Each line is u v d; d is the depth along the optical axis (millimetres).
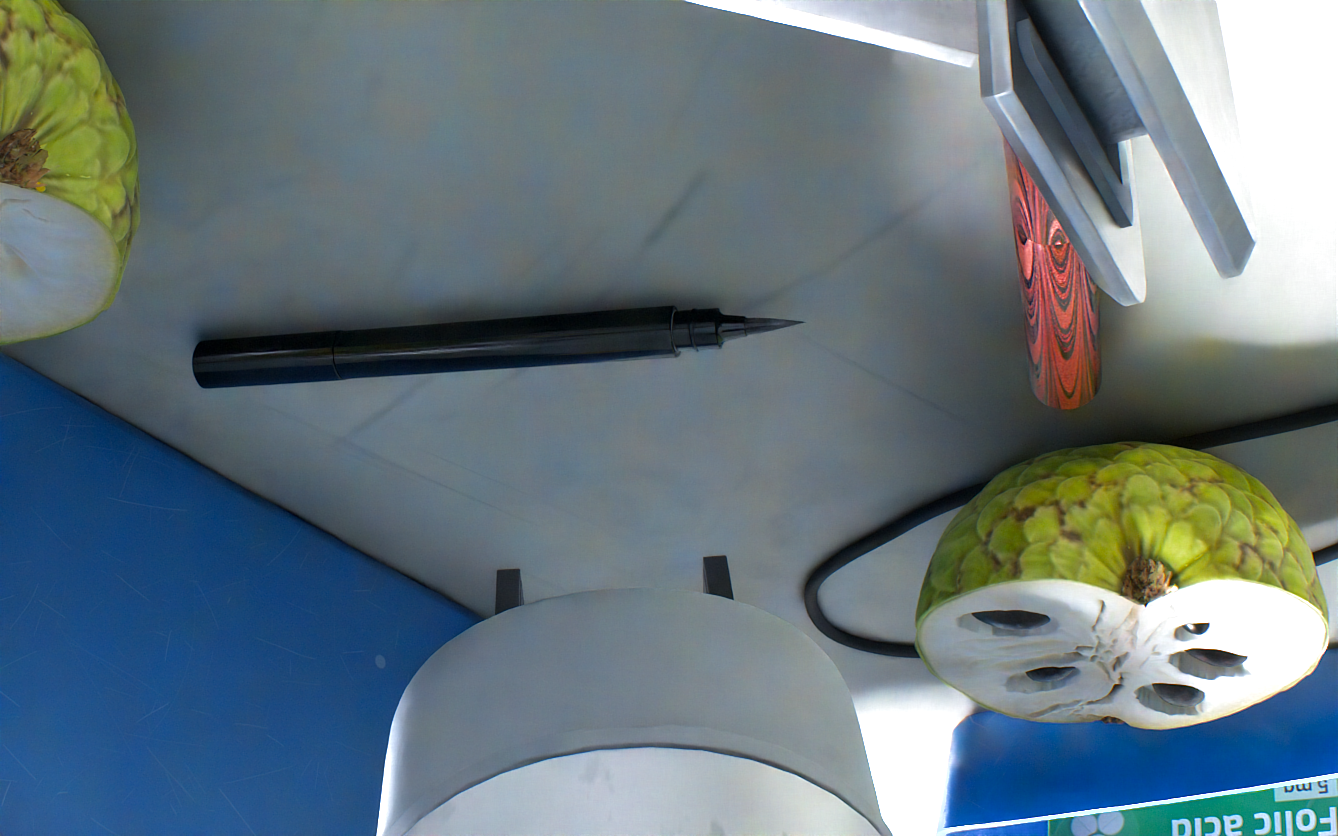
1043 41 187
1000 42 174
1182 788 471
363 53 320
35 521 428
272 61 327
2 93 281
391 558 517
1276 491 396
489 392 421
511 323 384
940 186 323
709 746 198
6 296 327
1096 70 186
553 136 332
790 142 320
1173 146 172
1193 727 480
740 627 242
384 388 428
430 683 248
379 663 496
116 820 410
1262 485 357
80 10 323
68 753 408
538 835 188
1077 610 357
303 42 321
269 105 339
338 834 459
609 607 245
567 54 311
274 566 482
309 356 403
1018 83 172
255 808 442
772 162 326
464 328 389
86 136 297
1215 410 371
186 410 457
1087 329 329
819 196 332
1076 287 316
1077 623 363
